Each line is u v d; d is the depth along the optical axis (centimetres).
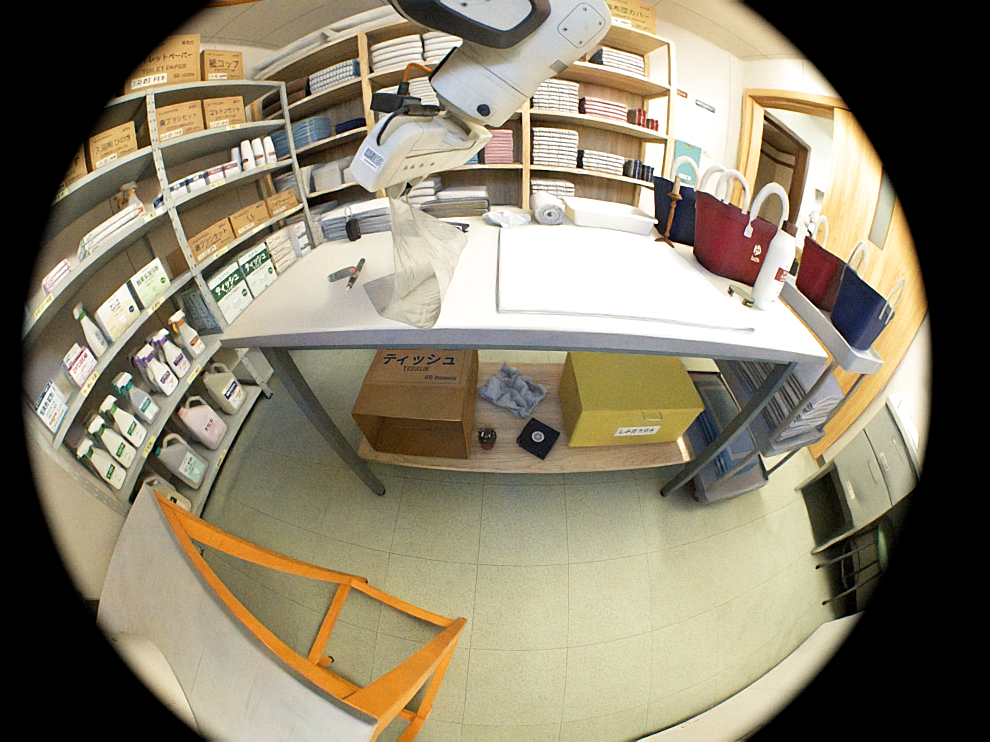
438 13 6.7
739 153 97.9
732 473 57.8
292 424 117.8
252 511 83.5
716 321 29.4
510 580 71.2
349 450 71.5
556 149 121.8
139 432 47.9
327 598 63.7
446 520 87.4
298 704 5.4
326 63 85.1
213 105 42.0
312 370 145.1
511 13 6.9
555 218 57.8
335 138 114.4
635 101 105.1
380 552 78.3
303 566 42.3
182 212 70.9
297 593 62.9
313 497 91.7
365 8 55.2
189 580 9.4
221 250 83.9
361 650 51.6
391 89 96.7
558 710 35.0
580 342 30.7
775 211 219.3
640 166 118.1
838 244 42.4
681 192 45.4
